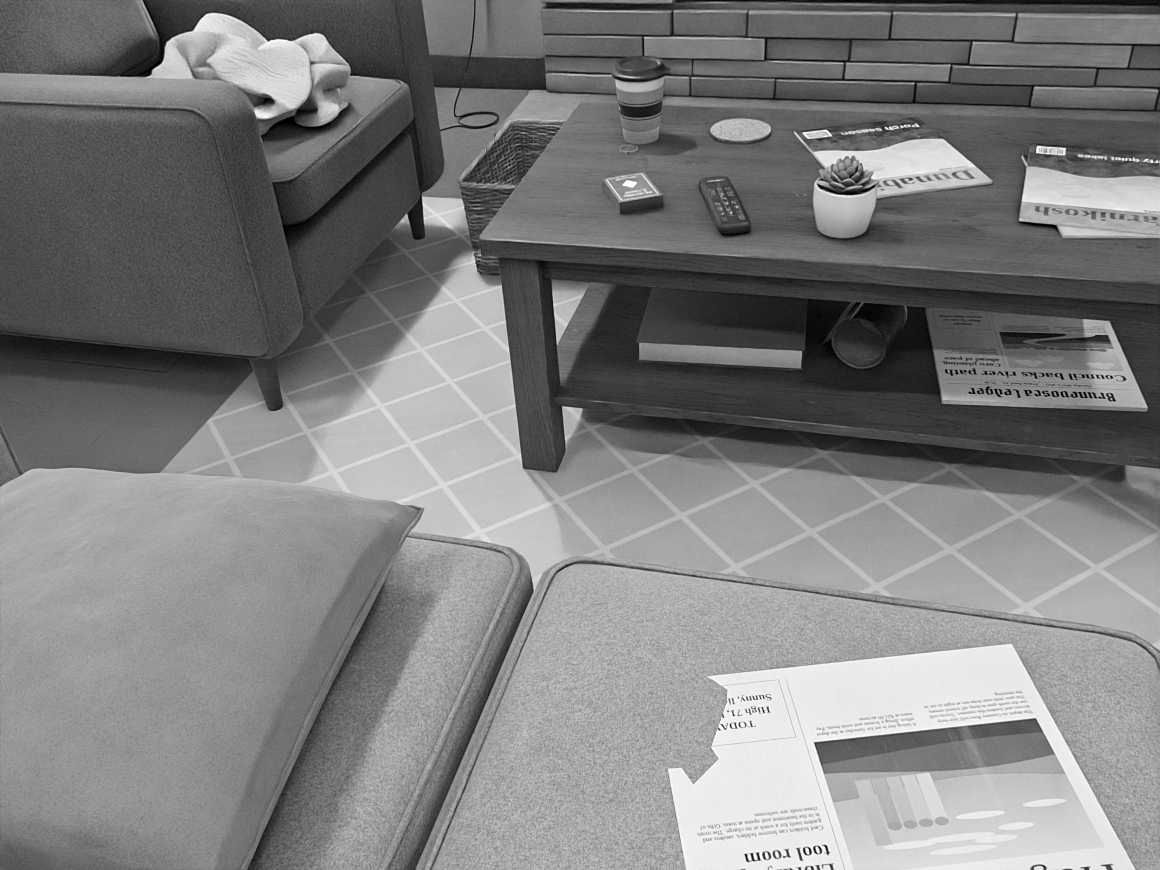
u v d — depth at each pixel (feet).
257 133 5.624
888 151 5.557
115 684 2.408
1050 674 2.816
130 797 2.250
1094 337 5.773
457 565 3.305
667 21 9.015
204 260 5.773
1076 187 5.044
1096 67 8.376
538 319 5.331
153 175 5.539
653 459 5.944
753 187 5.341
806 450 5.926
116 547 2.746
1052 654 2.878
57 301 6.239
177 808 2.249
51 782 2.269
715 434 6.094
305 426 6.403
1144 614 4.823
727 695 2.777
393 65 7.338
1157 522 5.297
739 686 2.798
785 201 5.189
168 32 7.625
